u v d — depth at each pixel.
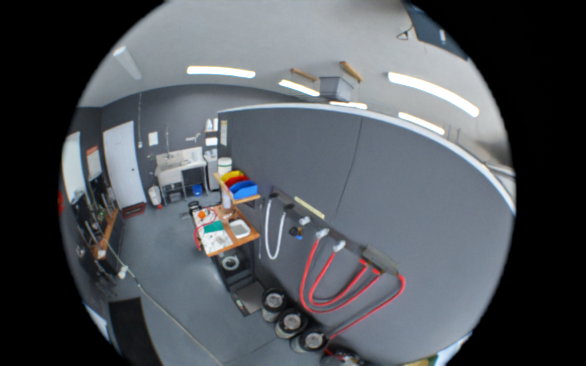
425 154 0.281
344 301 0.658
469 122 0.507
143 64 0.510
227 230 1.255
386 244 0.445
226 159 1.296
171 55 0.688
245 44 0.925
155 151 2.349
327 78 1.441
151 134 2.094
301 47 0.986
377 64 0.886
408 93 1.183
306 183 0.703
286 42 0.903
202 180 3.453
